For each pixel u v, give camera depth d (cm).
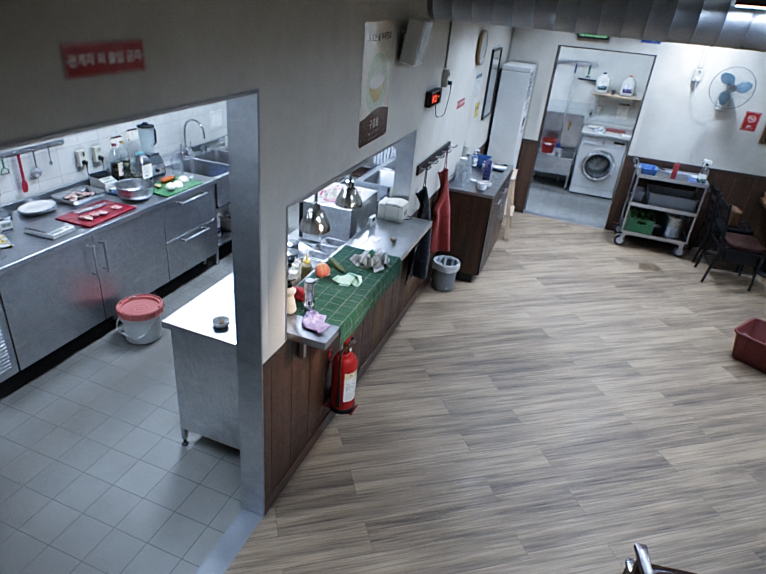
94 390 360.4
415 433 348.2
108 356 393.1
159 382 372.4
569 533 290.7
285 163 218.6
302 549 270.4
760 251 552.9
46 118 117.4
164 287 485.6
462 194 505.8
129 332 404.0
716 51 586.8
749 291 571.7
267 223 216.5
